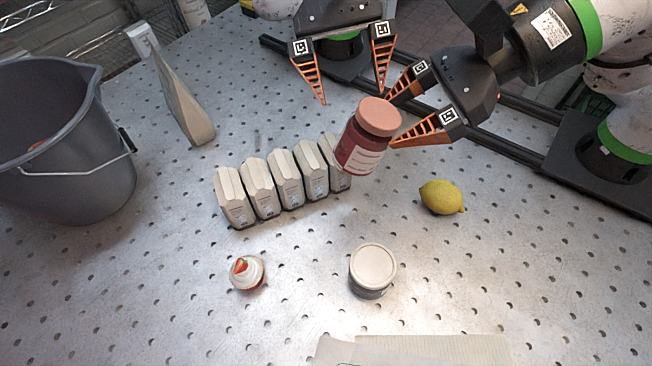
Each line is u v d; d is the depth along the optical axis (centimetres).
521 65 37.5
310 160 66.6
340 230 71.7
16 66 64.7
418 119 90.3
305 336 59.8
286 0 82.9
